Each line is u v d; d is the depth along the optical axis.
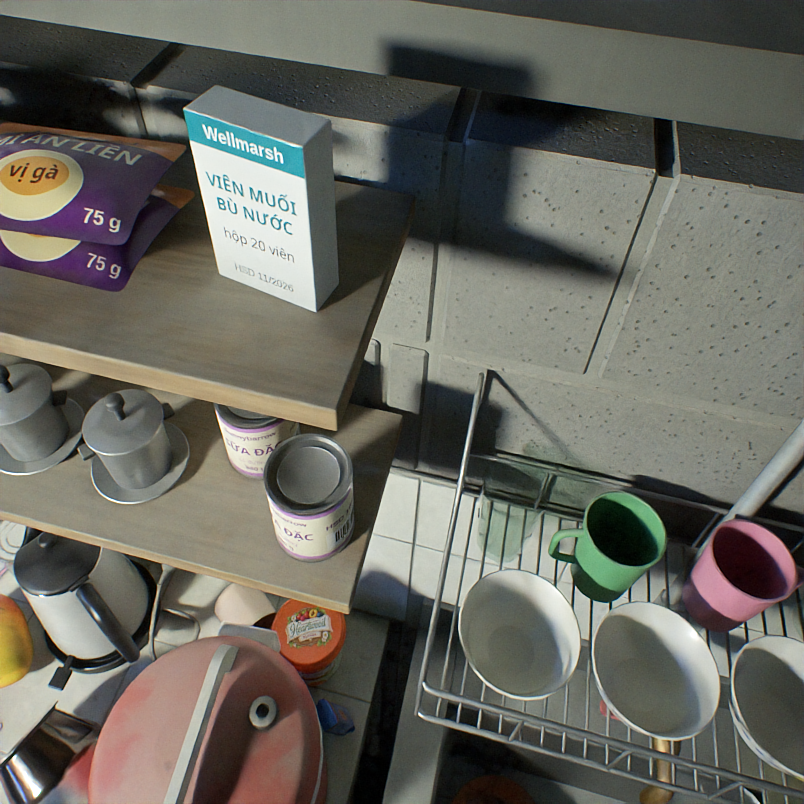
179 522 0.583
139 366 0.364
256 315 0.391
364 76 0.502
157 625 1.057
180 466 0.612
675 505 0.683
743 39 0.372
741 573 0.655
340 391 0.356
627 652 0.621
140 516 0.585
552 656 0.607
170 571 0.947
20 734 0.951
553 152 0.442
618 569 0.591
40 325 0.380
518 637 0.630
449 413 0.666
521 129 0.460
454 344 0.592
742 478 0.626
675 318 0.511
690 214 0.446
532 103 0.484
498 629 0.634
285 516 0.513
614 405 0.598
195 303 0.396
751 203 0.430
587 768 1.018
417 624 1.075
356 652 1.041
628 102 0.402
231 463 0.620
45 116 0.520
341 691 1.003
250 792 0.691
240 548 0.569
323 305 0.399
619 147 0.449
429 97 0.485
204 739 0.714
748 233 0.445
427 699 0.981
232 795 0.687
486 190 0.471
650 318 0.517
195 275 0.412
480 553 0.841
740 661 0.584
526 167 0.451
